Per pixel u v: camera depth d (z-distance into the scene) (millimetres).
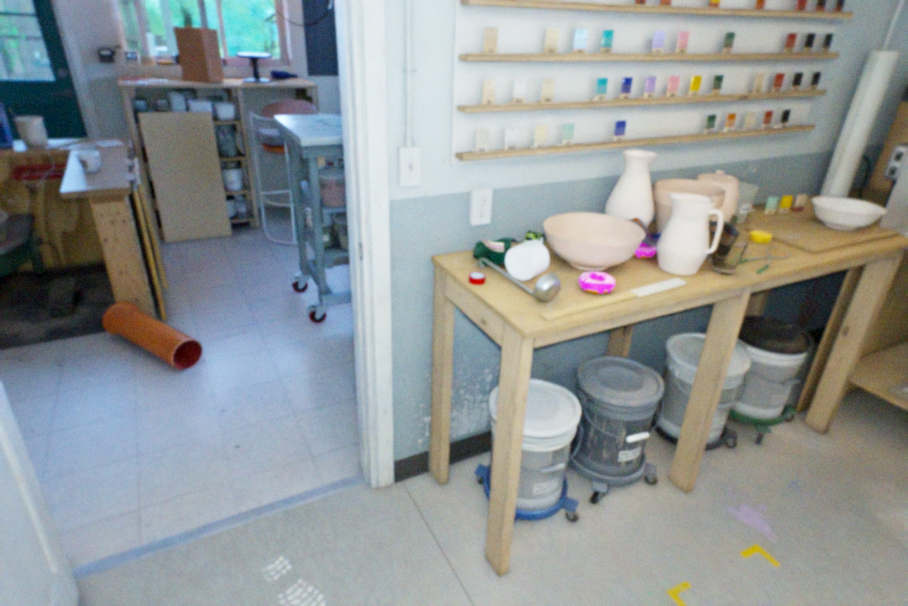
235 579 1813
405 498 2131
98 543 1921
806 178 2625
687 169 2244
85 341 3038
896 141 2681
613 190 1989
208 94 4619
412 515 2061
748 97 2139
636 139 2019
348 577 1830
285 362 2922
